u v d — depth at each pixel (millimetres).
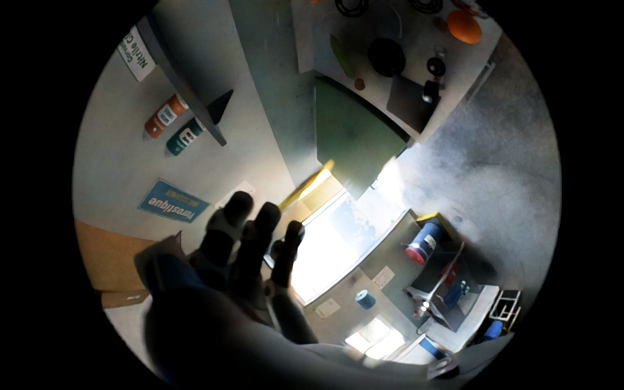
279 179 1275
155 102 239
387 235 1933
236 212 110
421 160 1388
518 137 326
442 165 1172
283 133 864
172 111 249
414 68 268
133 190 326
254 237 130
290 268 138
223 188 838
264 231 136
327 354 51
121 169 233
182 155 472
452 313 973
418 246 1533
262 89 533
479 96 488
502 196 638
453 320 926
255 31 296
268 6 227
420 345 1231
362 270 1794
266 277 1770
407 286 1634
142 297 304
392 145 532
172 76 159
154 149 340
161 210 526
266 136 786
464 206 1128
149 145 311
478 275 1165
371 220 3734
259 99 566
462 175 1003
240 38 289
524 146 296
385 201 2591
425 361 1027
